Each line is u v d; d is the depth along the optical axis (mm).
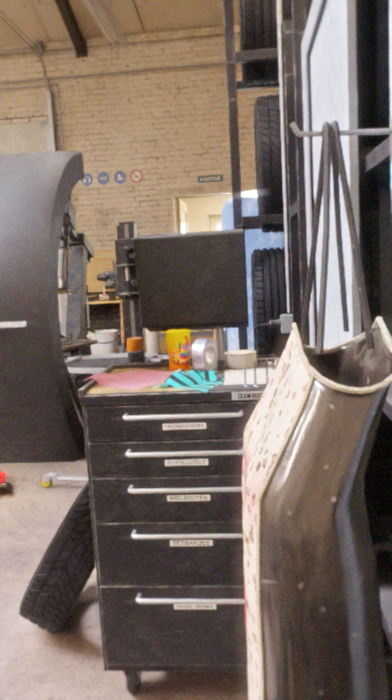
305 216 1960
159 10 6562
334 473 541
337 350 793
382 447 1502
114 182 7176
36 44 6879
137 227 7232
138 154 7107
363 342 725
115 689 1919
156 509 1708
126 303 4831
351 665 522
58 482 3798
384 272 1111
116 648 1781
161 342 5392
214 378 1760
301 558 532
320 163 660
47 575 1991
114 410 1677
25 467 4122
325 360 799
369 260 1205
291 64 2311
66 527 2031
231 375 1820
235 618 1733
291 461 554
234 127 2650
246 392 1633
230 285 2122
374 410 546
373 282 1178
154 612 1754
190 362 2030
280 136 2578
